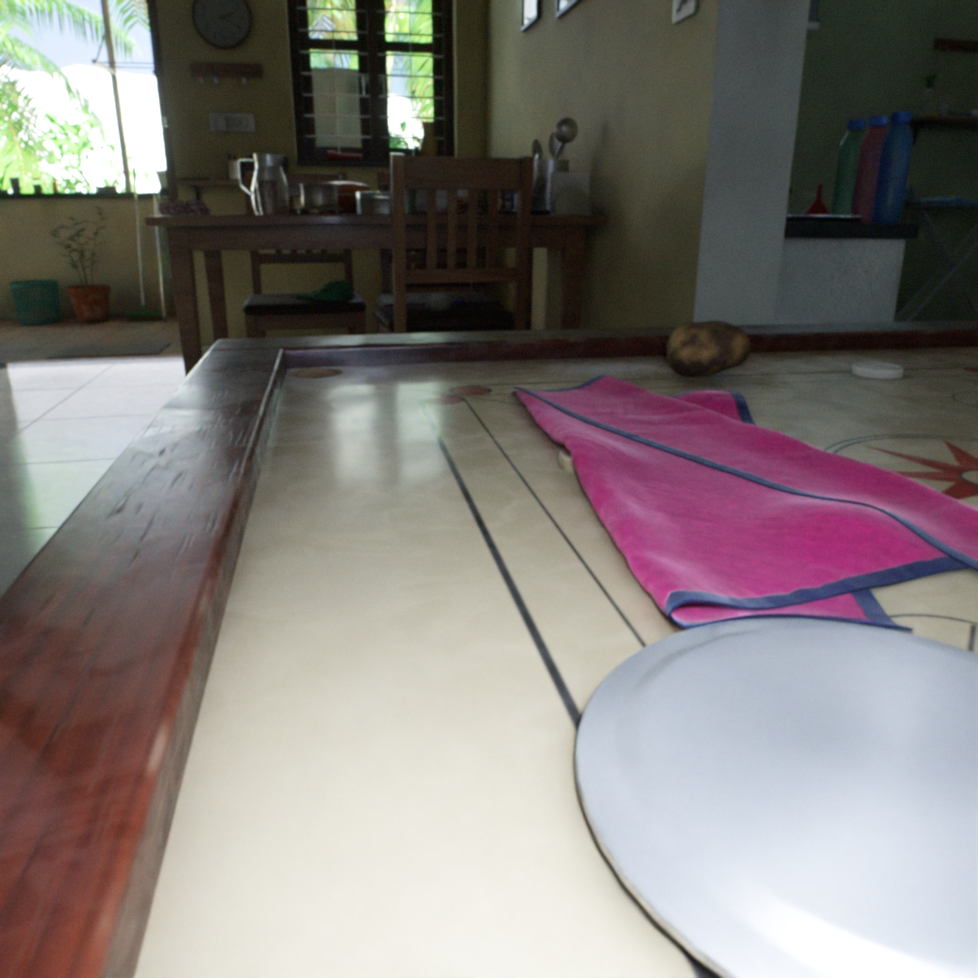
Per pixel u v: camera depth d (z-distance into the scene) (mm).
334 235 2302
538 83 3059
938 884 137
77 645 206
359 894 152
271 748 194
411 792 179
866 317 2147
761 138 1760
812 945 129
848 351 758
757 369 667
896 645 215
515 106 3447
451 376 633
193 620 220
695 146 1801
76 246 5765
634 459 400
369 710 209
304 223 2228
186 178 3707
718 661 208
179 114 3788
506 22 3506
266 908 149
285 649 238
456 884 155
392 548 310
